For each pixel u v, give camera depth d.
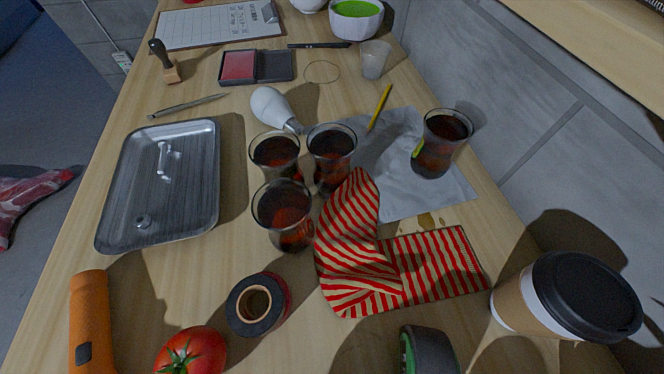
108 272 0.292
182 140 0.406
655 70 0.106
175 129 0.401
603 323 0.167
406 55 0.548
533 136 0.289
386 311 0.266
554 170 0.271
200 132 0.412
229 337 0.255
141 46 0.577
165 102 0.464
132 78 0.507
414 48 0.514
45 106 1.764
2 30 2.183
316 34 0.603
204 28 0.616
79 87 1.885
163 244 0.311
